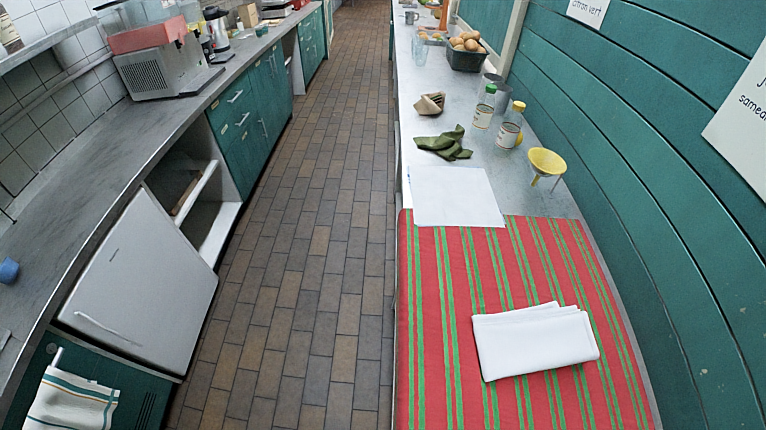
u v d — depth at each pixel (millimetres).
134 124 1193
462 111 1114
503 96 1032
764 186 233
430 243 678
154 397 1005
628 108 531
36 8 695
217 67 1556
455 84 1303
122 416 812
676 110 397
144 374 965
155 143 1055
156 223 1053
